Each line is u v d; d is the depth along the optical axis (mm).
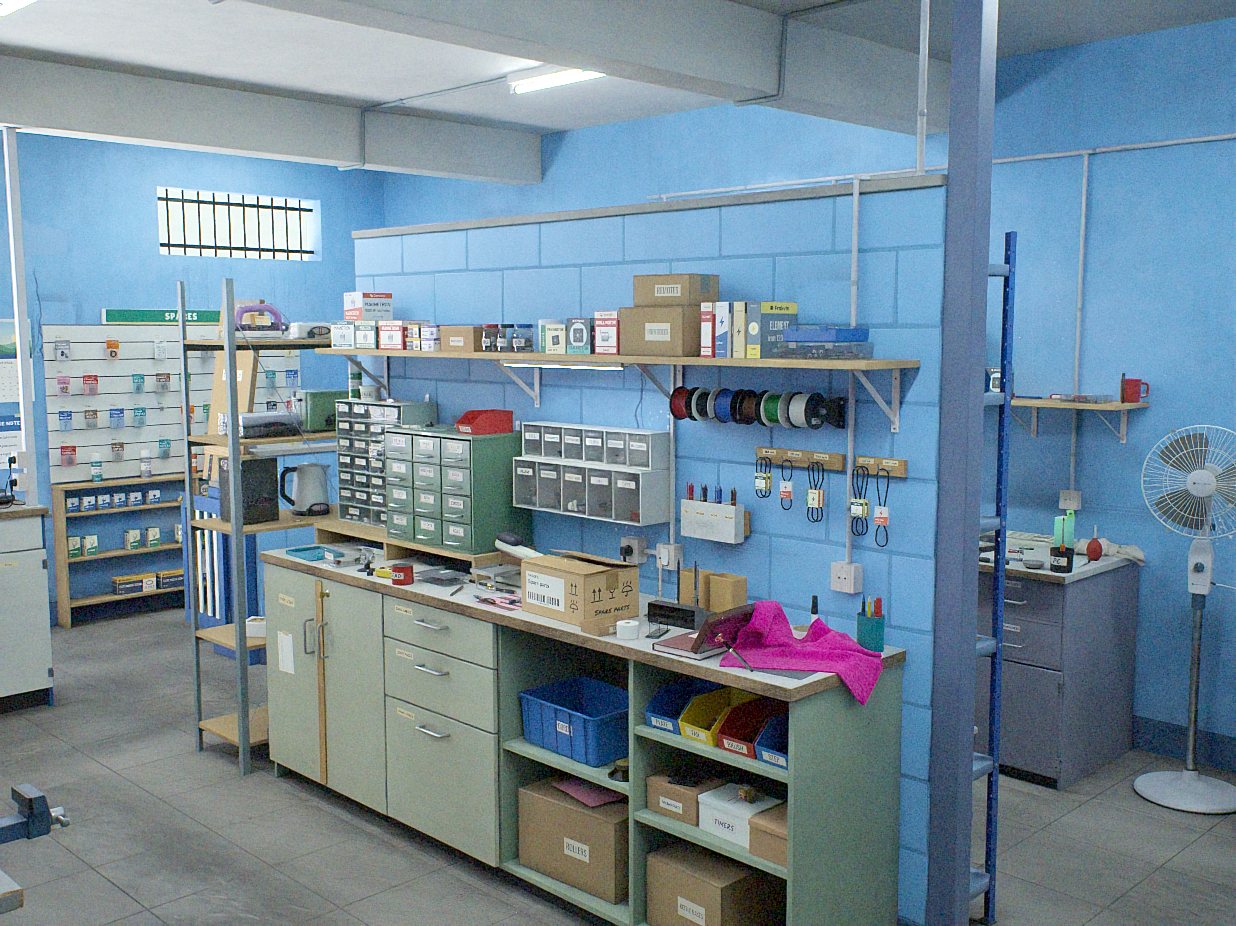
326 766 4428
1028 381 5260
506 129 7108
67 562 7031
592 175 7031
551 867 3670
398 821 4259
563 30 3775
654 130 6666
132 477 7407
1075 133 5034
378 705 4161
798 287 3393
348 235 8319
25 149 6846
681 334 3404
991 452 5408
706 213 3607
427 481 4247
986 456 5427
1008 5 4387
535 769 3841
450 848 4053
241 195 7880
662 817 3316
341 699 4326
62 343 6991
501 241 4275
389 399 4820
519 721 3778
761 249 3474
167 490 7566
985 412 5413
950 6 4394
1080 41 4952
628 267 3850
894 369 3188
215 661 6377
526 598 3652
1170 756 4966
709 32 4240
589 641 3371
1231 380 4687
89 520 7248
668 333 3440
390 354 4366
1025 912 3657
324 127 6290
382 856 4036
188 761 4921
